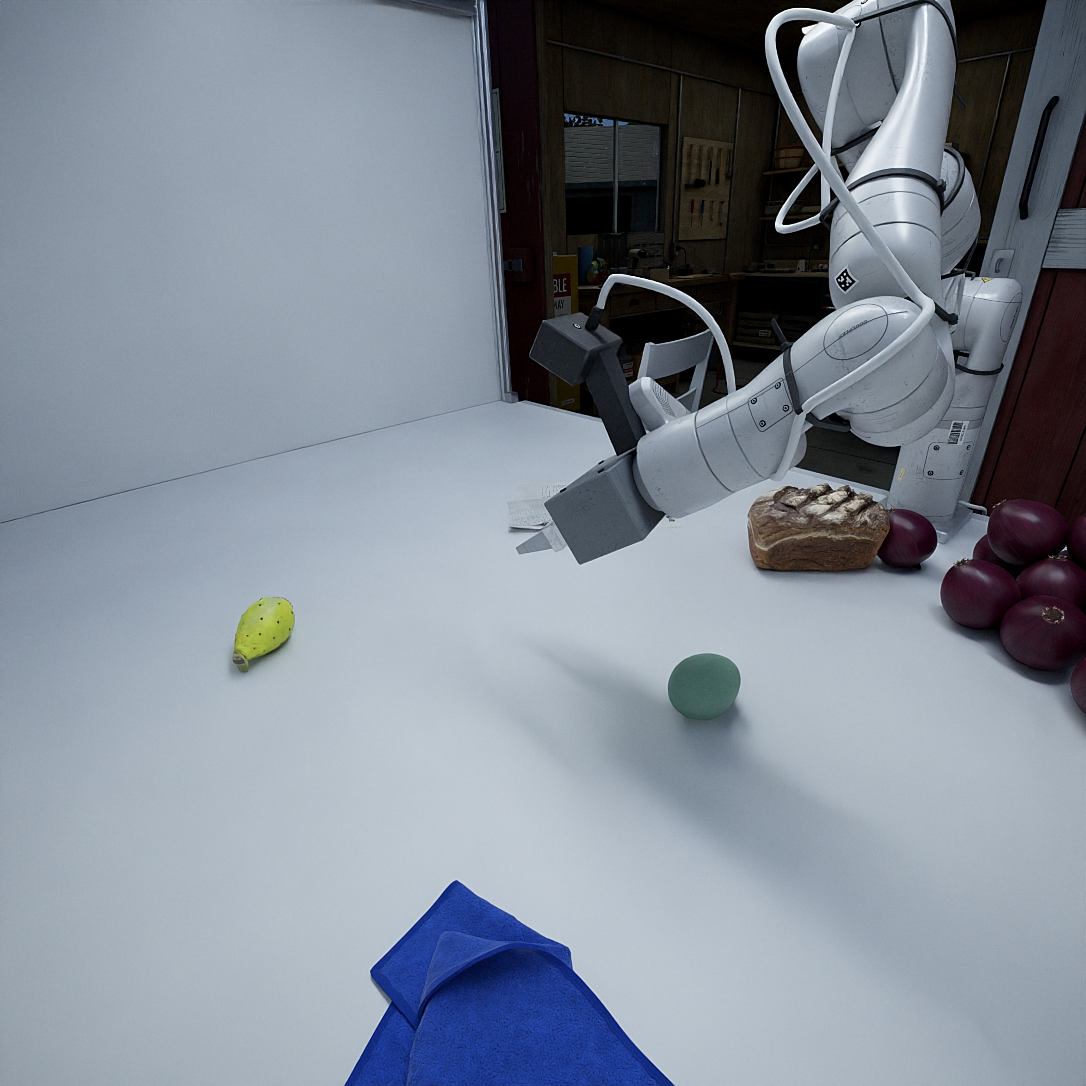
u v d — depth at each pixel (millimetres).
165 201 1045
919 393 344
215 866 428
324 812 468
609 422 470
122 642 690
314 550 886
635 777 487
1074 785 456
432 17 1233
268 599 662
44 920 394
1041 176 1434
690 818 450
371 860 429
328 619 717
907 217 367
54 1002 347
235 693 601
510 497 1039
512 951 351
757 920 379
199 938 381
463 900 390
